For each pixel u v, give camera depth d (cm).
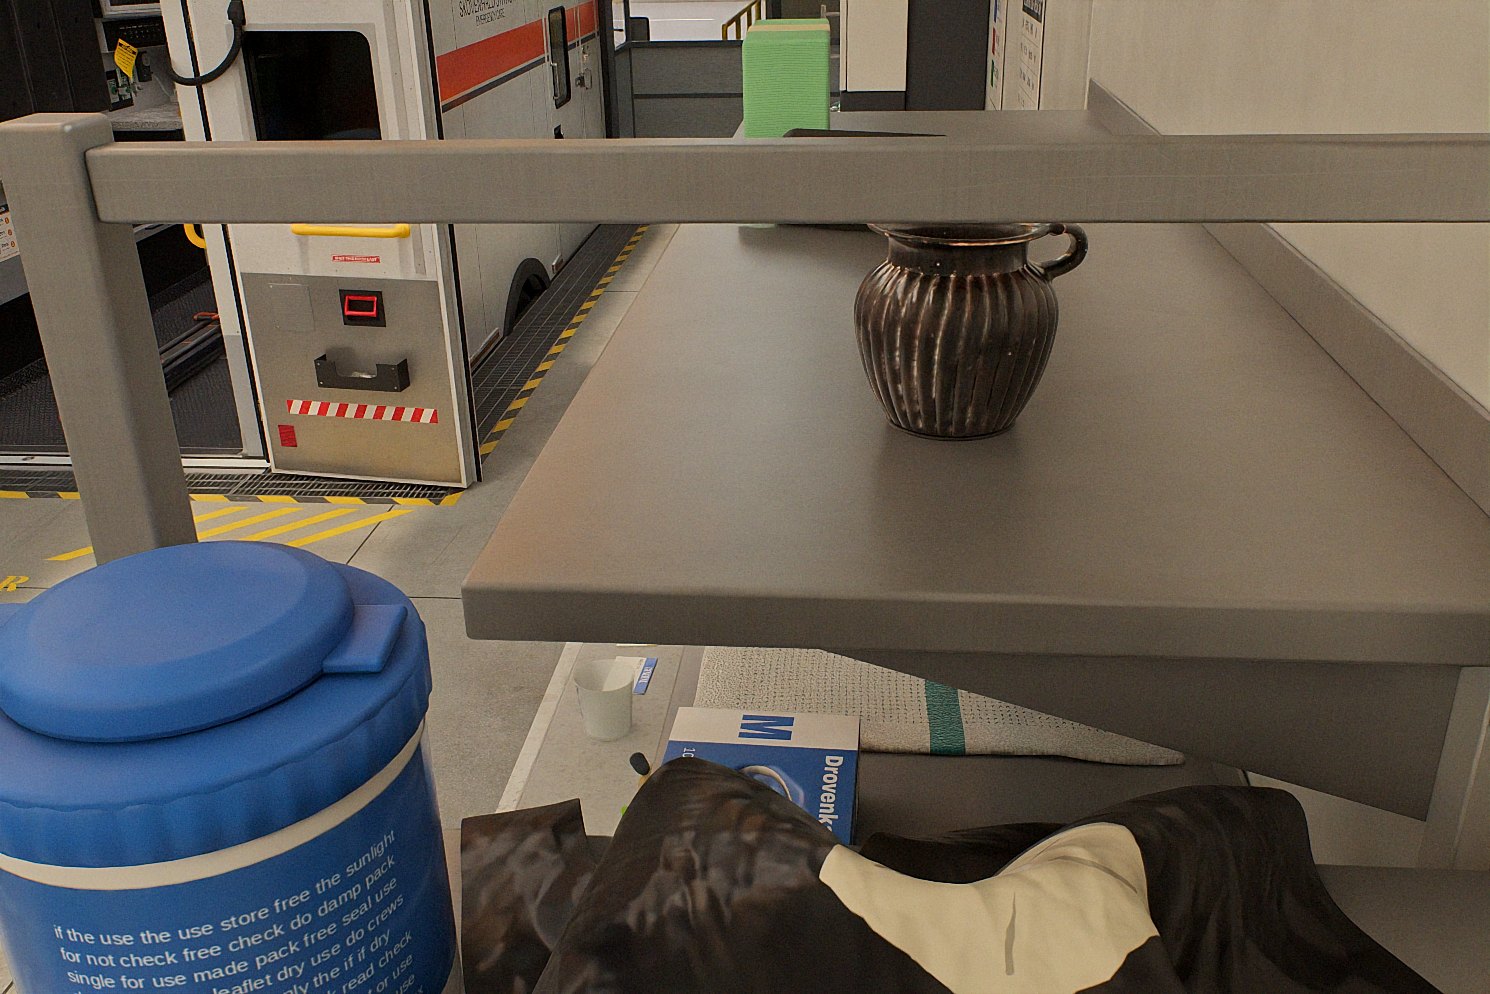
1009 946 33.3
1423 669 56.3
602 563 50.9
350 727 30.0
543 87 693.1
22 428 525.7
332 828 30.5
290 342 452.2
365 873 31.7
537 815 49.5
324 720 29.8
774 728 88.3
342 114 431.9
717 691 103.8
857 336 61.9
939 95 306.2
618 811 146.1
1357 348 67.6
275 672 30.0
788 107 127.3
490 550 52.2
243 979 30.4
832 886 34.8
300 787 29.3
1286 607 47.1
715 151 37.2
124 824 27.8
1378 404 64.9
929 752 96.3
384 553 417.3
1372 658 47.6
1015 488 56.6
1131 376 69.3
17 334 566.4
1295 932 43.2
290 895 30.2
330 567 34.0
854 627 48.9
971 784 93.1
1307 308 75.5
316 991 31.5
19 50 625.1
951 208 37.3
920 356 58.7
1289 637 47.6
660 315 81.3
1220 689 57.5
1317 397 65.9
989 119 149.5
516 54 639.7
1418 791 58.7
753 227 102.7
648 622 49.6
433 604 386.1
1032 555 50.8
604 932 36.5
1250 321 77.7
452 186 38.3
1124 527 52.9
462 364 447.2
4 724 29.8
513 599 49.7
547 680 347.0
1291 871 44.5
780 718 89.4
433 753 318.1
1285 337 74.8
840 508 55.1
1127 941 33.1
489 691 342.7
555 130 717.3
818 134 106.6
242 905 29.7
